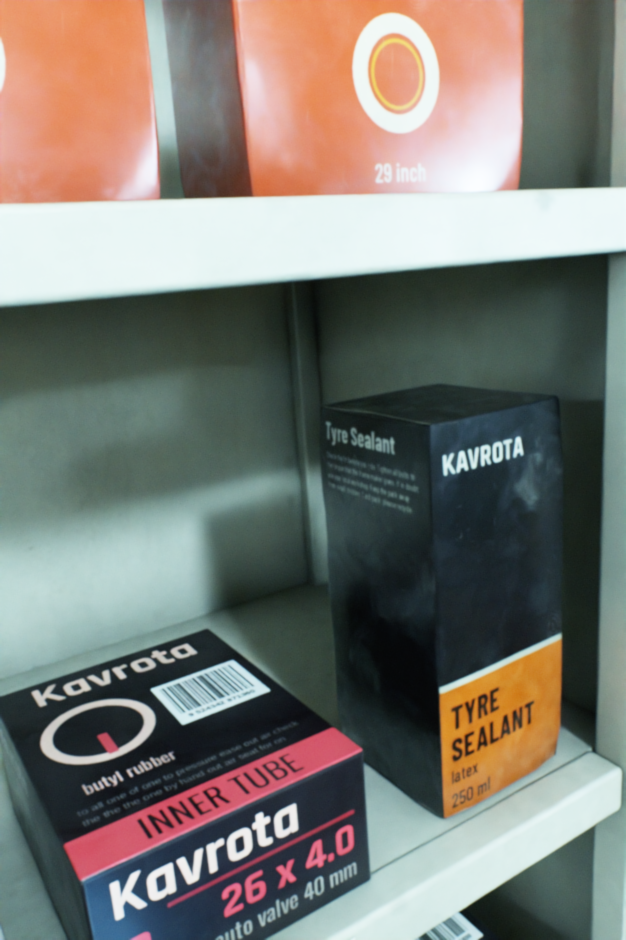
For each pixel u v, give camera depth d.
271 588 0.552
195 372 0.491
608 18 0.303
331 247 0.214
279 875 0.263
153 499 0.492
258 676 0.328
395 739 0.329
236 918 0.257
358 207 0.216
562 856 0.420
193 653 0.353
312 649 0.466
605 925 0.368
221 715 0.301
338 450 0.321
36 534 0.457
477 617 0.301
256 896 0.259
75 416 0.456
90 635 0.486
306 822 0.265
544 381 0.366
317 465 0.540
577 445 0.357
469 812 0.319
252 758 0.273
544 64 0.332
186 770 0.269
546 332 0.359
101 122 0.205
